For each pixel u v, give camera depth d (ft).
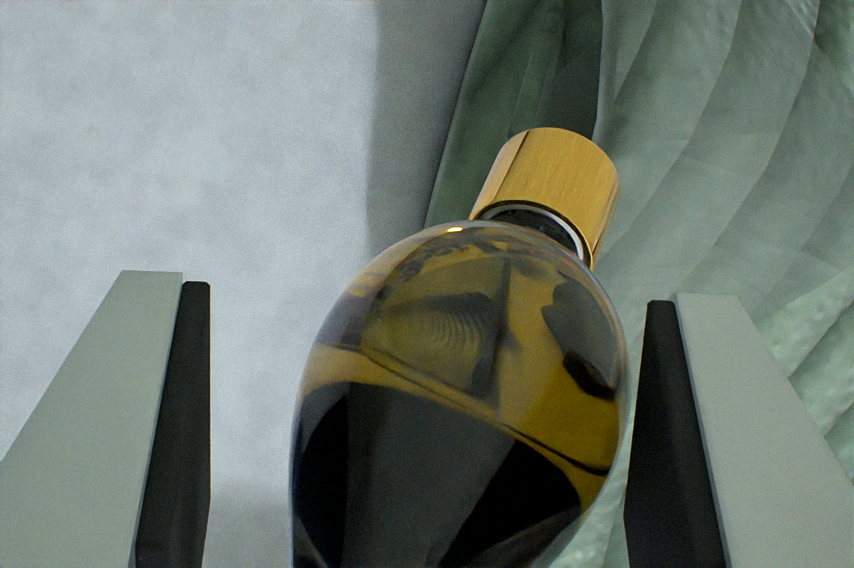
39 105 1.511
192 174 1.564
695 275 1.550
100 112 1.530
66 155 1.525
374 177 1.623
